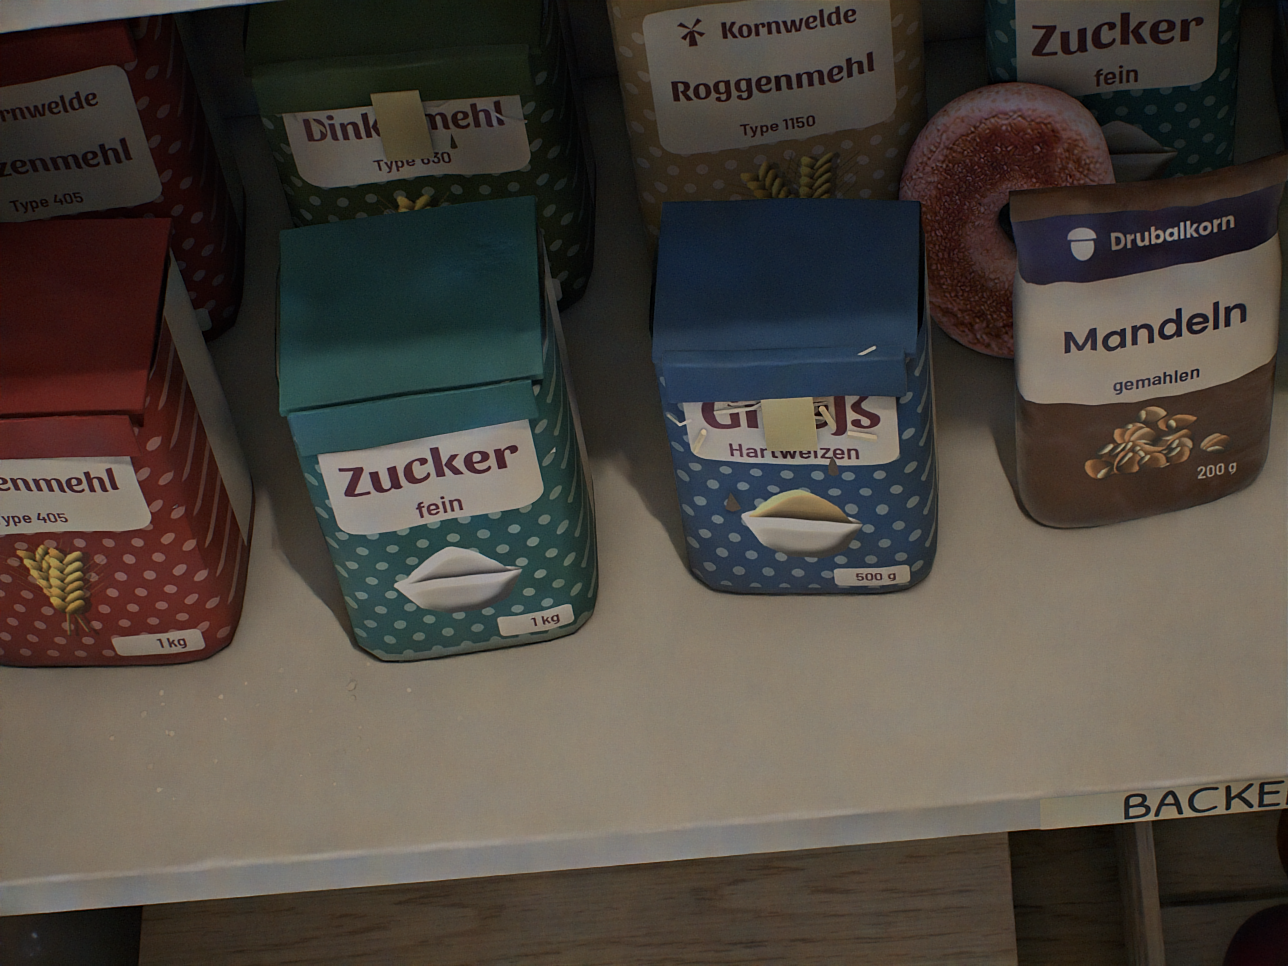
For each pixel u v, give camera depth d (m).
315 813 1.090
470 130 1.099
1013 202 0.998
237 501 1.119
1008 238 1.134
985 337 1.136
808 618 1.105
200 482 1.071
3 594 1.093
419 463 1.025
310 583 1.137
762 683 1.094
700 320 1.015
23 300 1.035
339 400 1.000
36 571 1.080
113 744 1.113
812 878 1.330
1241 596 1.089
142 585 1.082
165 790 1.101
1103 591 1.096
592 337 1.176
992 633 1.093
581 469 1.084
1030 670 1.084
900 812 1.066
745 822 1.070
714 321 1.015
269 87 1.080
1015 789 1.062
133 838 1.093
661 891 1.336
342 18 1.086
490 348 1.003
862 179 1.127
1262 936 1.422
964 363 1.150
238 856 1.085
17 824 1.102
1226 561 1.096
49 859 1.093
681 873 1.339
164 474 1.042
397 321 1.013
